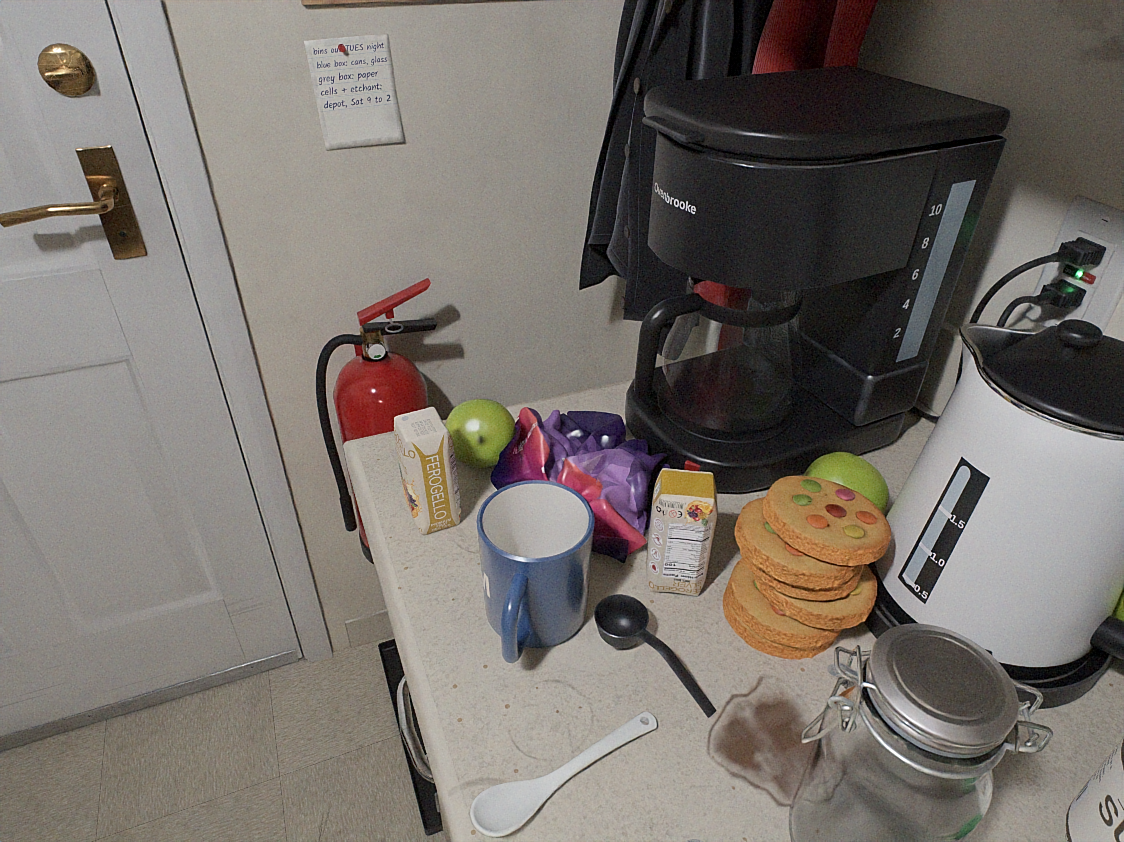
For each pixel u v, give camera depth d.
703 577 0.577
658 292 1.057
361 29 0.995
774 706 0.512
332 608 1.552
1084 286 0.634
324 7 0.965
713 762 0.480
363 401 1.131
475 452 0.672
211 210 1.033
